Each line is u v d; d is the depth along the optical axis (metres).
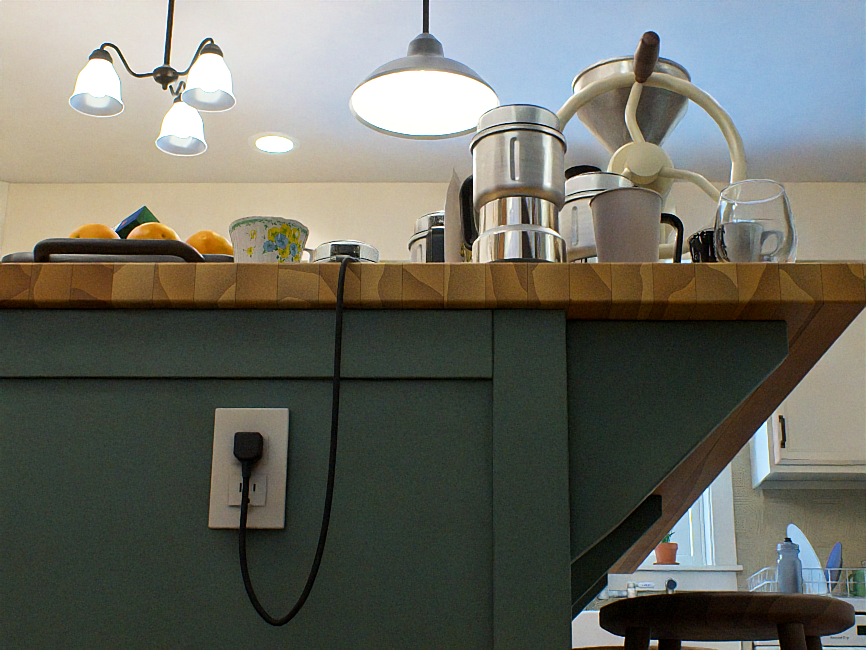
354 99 2.958
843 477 4.823
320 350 1.293
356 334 1.297
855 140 4.557
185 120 3.647
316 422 1.277
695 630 1.749
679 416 1.299
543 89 4.230
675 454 1.288
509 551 1.230
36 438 1.279
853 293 1.280
